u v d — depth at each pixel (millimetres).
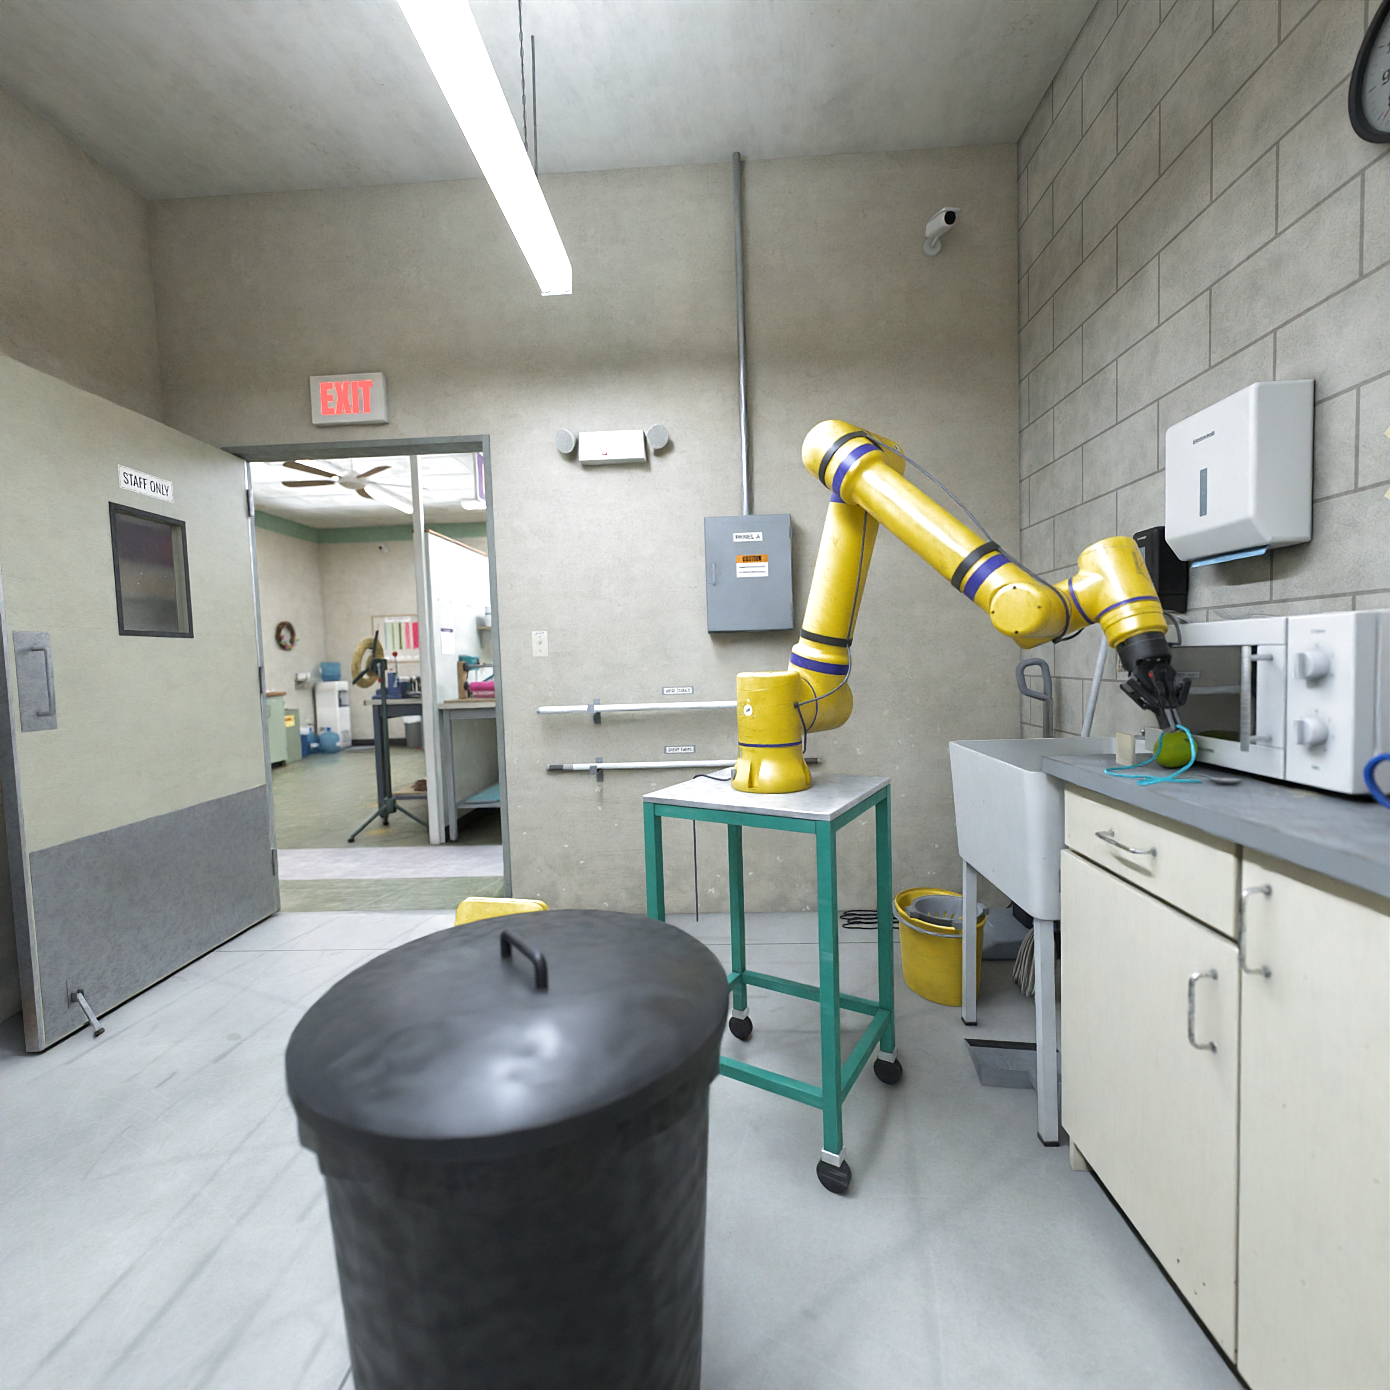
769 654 2901
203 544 2738
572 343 2863
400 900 3265
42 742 2046
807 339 2820
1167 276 1856
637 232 2825
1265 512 1422
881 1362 1069
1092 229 2215
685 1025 799
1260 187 1533
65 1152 1604
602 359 2861
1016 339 2783
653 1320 777
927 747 2894
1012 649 2855
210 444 2955
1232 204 1617
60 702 2107
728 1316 1152
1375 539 1288
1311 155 1400
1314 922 806
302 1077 729
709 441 2861
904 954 2270
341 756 8764
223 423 2948
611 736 2951
